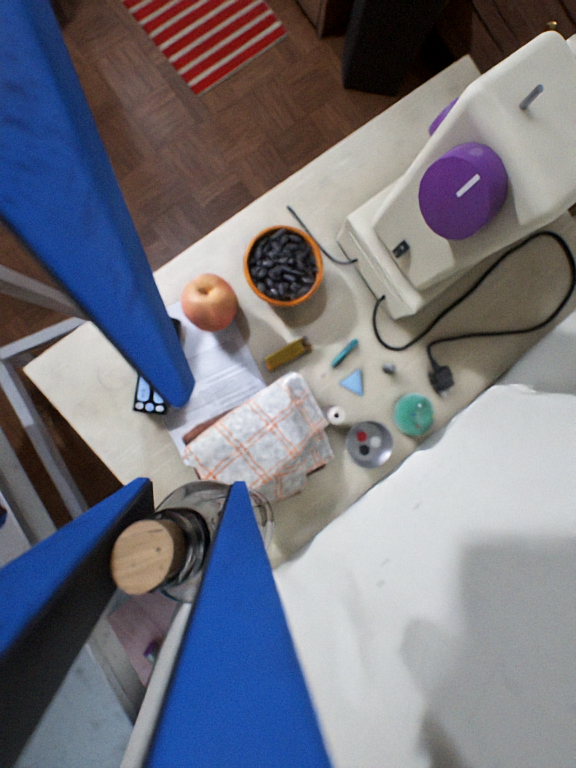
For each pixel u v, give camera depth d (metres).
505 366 0.504
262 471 0.390
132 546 0.066
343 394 0.468
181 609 0.536
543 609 0.207
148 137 1.126
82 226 0.050
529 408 0.392
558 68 0.206
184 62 1.134
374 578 0.326
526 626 0.205
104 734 0.395
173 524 0.075
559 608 0.202
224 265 0.441
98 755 0.395
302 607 0.360
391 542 0.354
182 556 0.071
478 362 0.497
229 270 0.442
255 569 0.058
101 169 0.054
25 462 1.089
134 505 0.077
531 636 0.199
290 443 0.397
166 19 1.122
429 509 0.359
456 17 1.080
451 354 0.491
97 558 0.062
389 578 0.313
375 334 0.468
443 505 0.350
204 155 1.154
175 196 1.142
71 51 1.086
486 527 0.289
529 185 0.211
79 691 0.390
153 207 1.133
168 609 1.163
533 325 0.510
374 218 0.374
